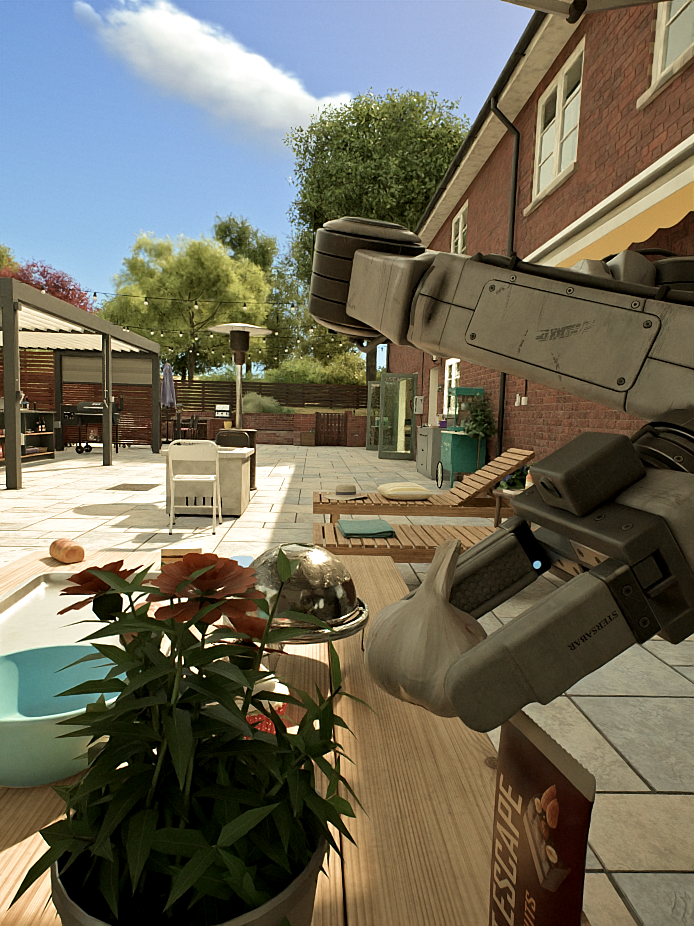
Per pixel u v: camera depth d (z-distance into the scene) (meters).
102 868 0.220
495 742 1.883
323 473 10.194
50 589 0.901
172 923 0.219
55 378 13.349
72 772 0.446
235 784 0.255
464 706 0.221
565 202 5.754
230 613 0.210
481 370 8.469
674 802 1.623
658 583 0.224
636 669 2.477
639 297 0.314
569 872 0.204
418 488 4.886
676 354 0.297
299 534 4.997
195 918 0.218
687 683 2.363
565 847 0.204
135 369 13.477
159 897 0.230
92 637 0.190
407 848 0.386
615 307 0.318
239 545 4.521
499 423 7.323
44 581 0.922
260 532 5.034
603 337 0.321
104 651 0.244
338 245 0.464
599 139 5.104
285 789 0.234
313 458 13.565
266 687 0.491
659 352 0.302
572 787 0.206
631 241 3.969
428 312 0.392
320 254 0.482
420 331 0.400
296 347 43.784
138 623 0.190
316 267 0.490
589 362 0.325
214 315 41.204
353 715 0.552
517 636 0.220
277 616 0.254
